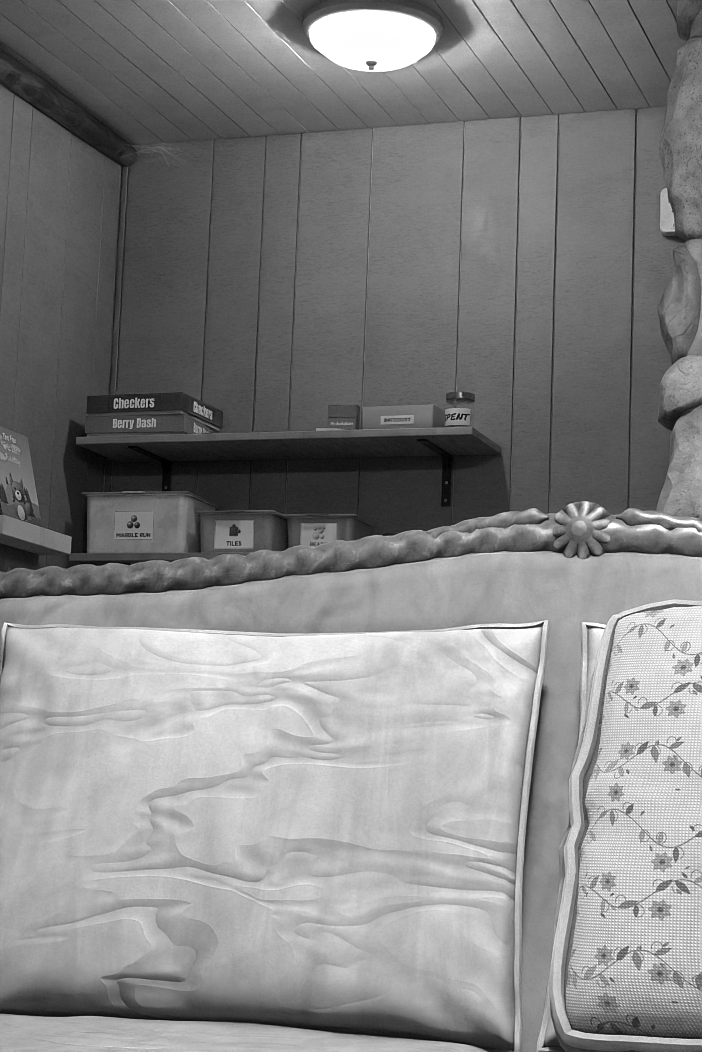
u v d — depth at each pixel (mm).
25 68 5252
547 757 2115
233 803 2050
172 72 5289
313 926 1976
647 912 1687
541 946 2060
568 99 5372
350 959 1960
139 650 2163
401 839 2008
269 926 1985
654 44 4984
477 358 5457
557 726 2123
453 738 2047
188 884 2017
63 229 5529
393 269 5567
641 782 1773
